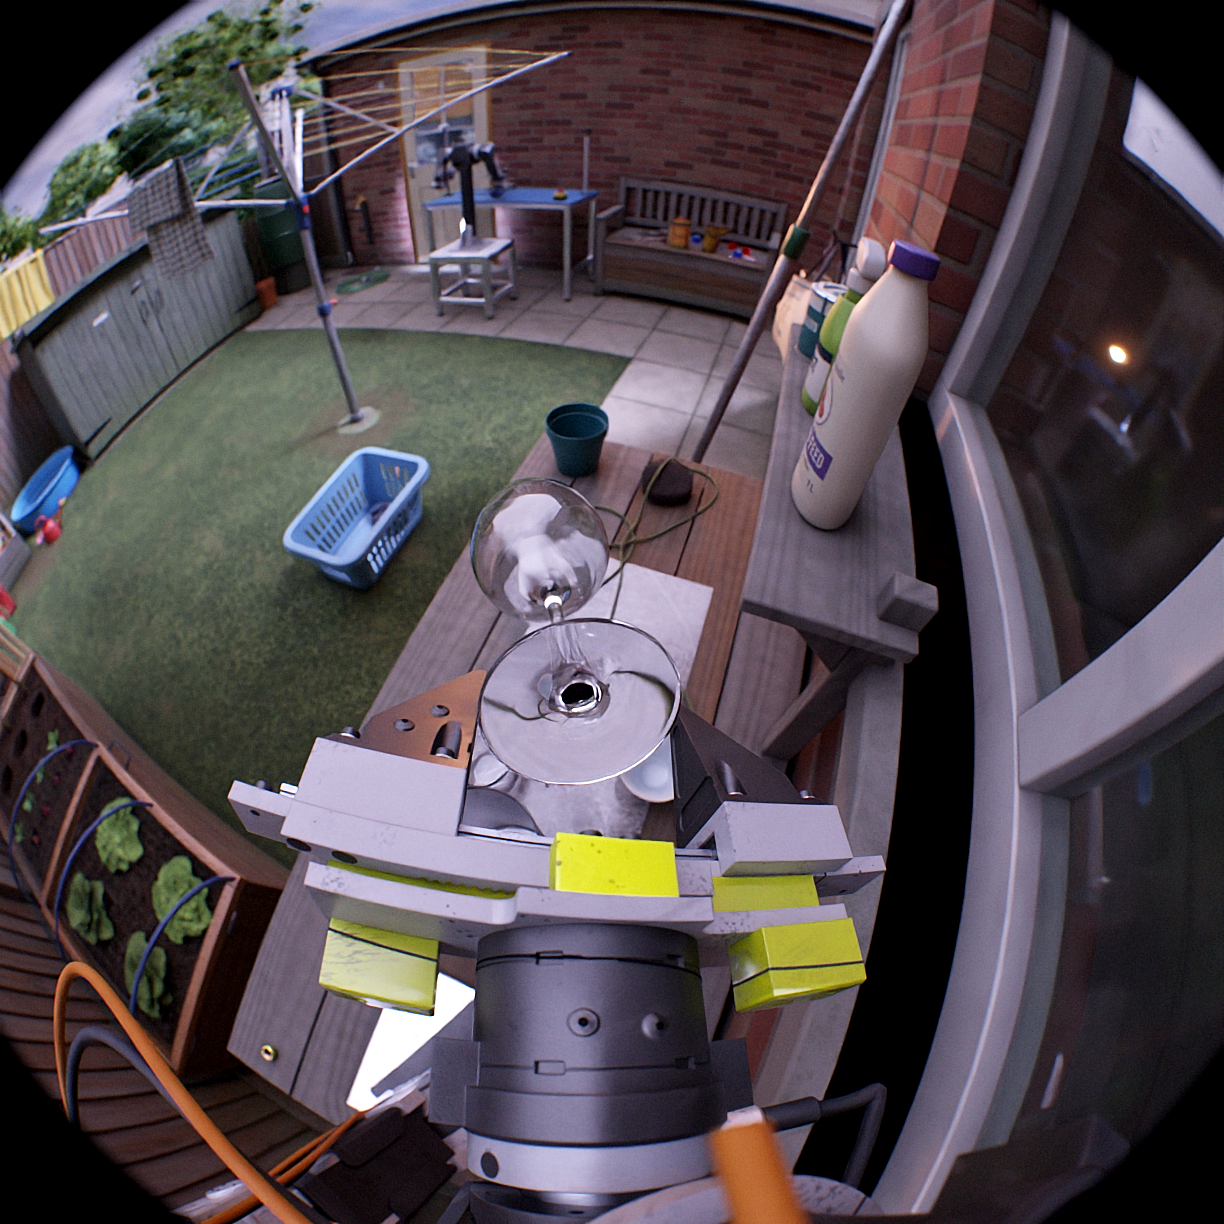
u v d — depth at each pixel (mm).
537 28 1782
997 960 220
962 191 387
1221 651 123
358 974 94
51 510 1961
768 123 2150
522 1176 52
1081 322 433
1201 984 361
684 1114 65
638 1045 76
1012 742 310
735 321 3133
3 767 772
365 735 129
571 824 579
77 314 1554
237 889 770
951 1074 189
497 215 3246
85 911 611
